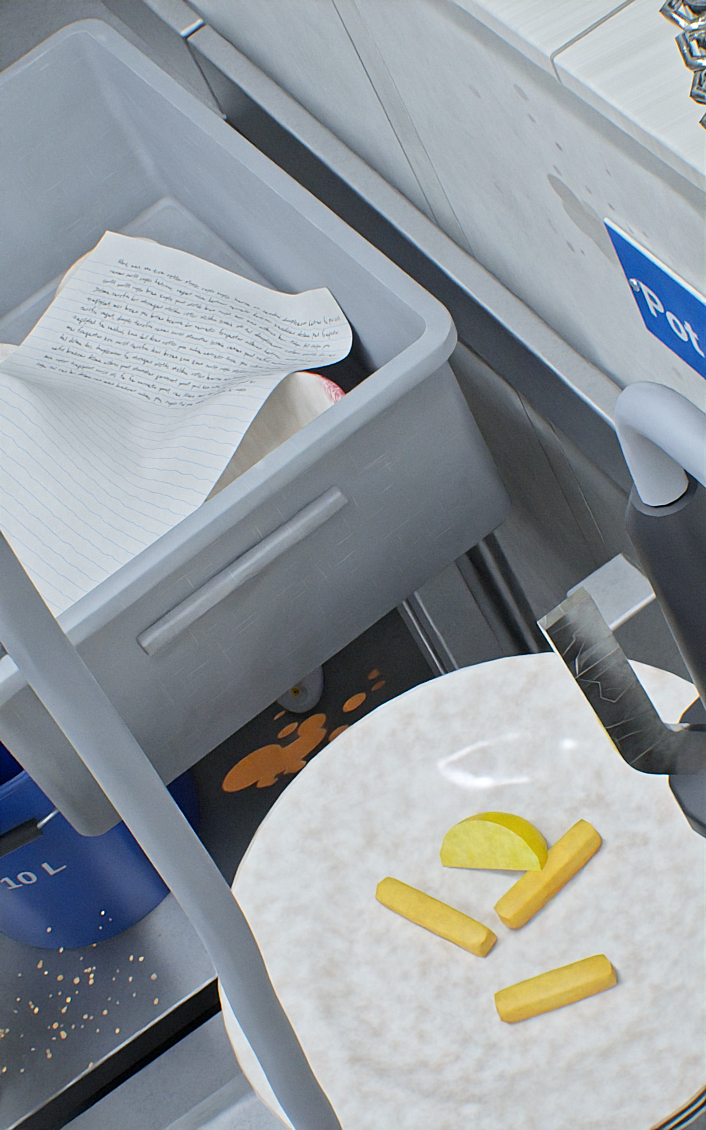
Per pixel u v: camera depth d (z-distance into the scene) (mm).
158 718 1258
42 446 1336
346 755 1218
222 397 1346
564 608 712
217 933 708
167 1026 2090
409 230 1372
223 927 707
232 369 1392
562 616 710
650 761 768
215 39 1538
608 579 1316
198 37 1545
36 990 2141
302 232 1324
